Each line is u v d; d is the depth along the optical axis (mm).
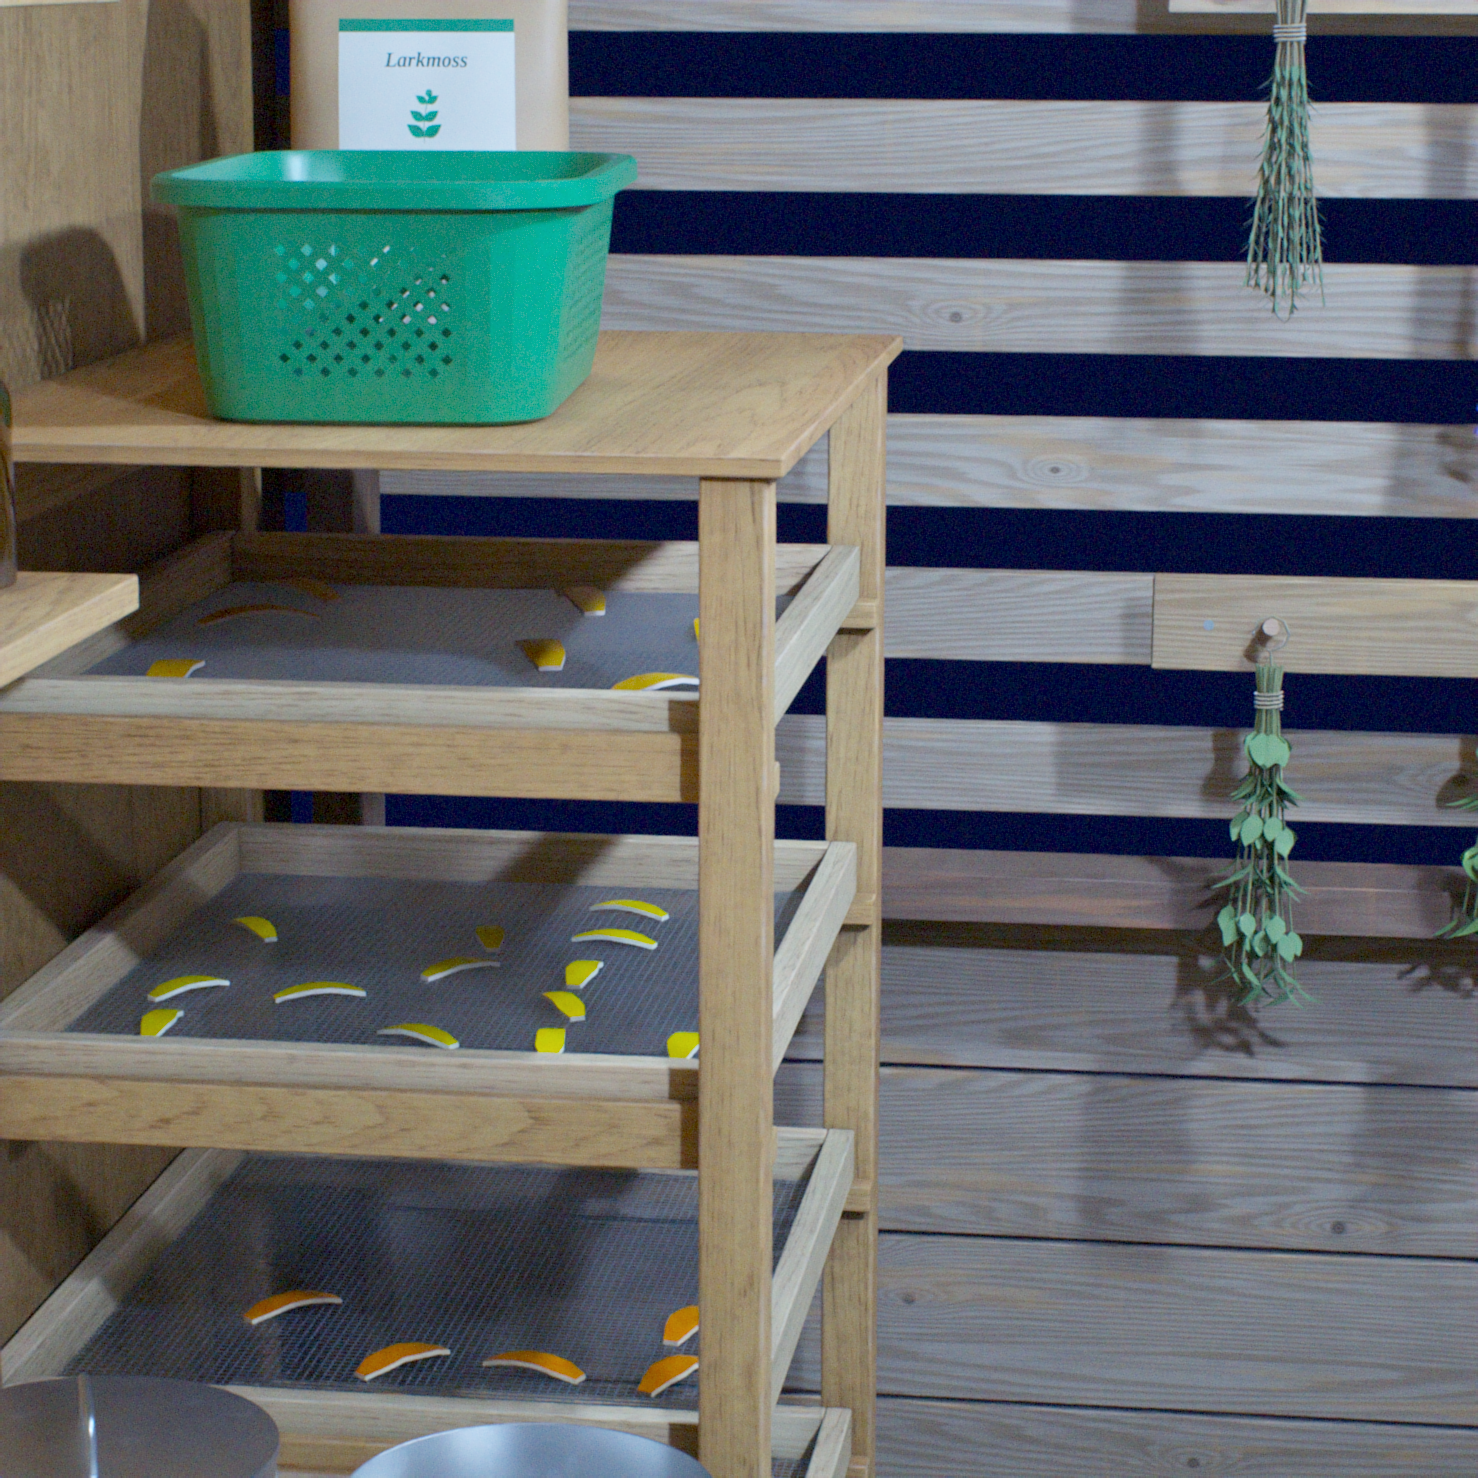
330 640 2509
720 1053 2135
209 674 2393
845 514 2695
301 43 2536
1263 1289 3039
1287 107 2701
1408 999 2976
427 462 2080
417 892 2731
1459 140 2840
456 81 2532
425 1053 2209
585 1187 2758
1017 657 2964
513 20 2539
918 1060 3040
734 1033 2131
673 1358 2393
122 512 2595
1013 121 2882
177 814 2750
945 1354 3087
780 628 2361
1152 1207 3038
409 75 2531
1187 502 2922
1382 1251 3019
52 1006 2358
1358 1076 2994
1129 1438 3079
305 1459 2247
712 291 2940
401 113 2534
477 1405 2250
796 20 2890
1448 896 2867
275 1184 2763
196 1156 2714
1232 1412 3065
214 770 2170
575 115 2927
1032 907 2913
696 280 2940
